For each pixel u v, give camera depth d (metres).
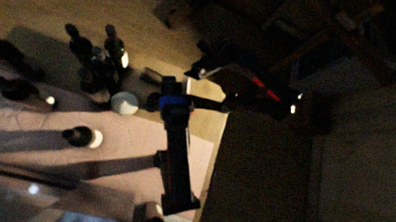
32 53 0.762
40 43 0.779
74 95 0.778
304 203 1.891
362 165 1.574
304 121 1.874
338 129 1.887
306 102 1.951
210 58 0.686
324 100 2.021
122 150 0.793
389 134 1.484
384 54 1.406
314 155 2.012
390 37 1.464
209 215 1.550
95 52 0.559
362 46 1.100
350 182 1.609
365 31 1.451
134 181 0.783
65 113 0.753
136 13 1.727
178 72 0.960
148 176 0.805
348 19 1.042
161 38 1.757
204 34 1.931
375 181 1.454
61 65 0.787
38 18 0.797
